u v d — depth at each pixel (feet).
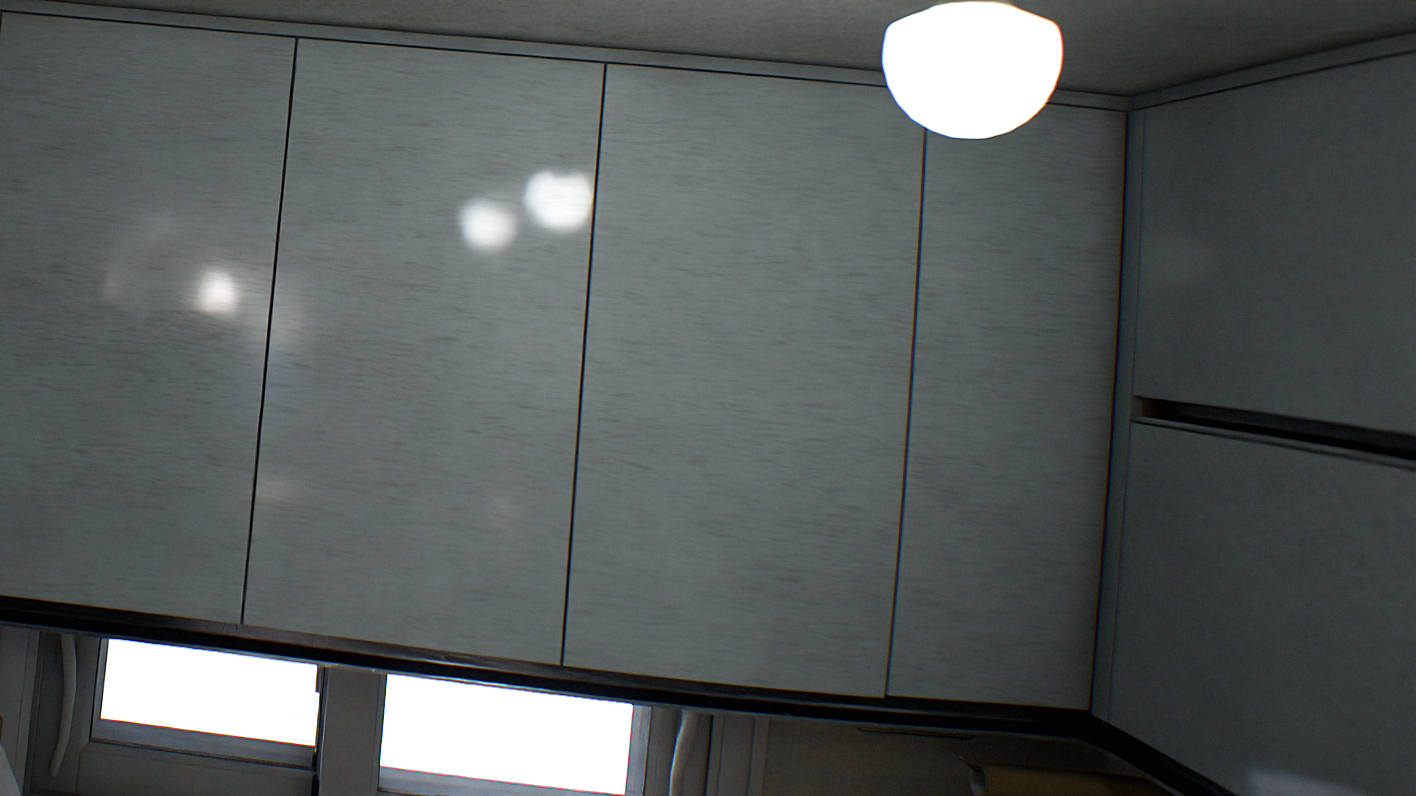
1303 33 4.005
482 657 5.372
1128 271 5.134
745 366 5.264
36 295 5.501
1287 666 4.095
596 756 6.638
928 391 5.202
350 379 5.373
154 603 5.353
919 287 5.240
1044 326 5.188
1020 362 5.183
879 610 5.142
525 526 5.272
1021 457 5.150
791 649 5.154
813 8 4.460
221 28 5.557
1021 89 2.769
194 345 5.433
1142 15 4.030
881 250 5.264
